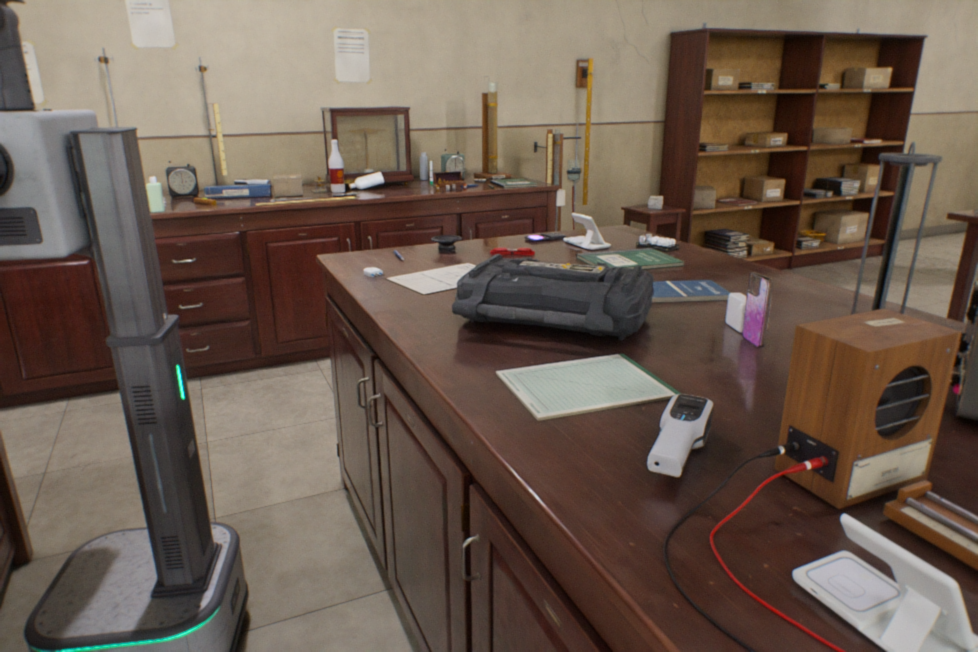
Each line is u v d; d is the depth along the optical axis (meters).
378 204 3.622
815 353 0.881
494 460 1.039
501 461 1.021
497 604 1.129
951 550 0.792
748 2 5.097
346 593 2.021
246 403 3.262
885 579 0.743
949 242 6.493
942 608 0.636
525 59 4.529
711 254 2.263
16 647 1.834
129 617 1.577
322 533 2.297
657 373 1.321
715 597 0.738
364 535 2.284
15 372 3.155
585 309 1.465
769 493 0.927
